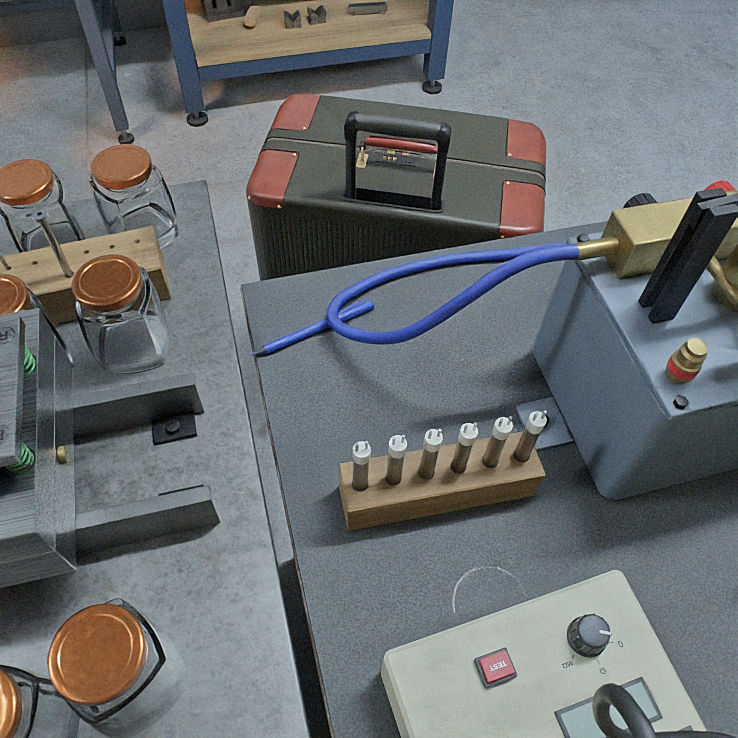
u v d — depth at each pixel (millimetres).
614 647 468
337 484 605
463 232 975
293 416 644
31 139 2113
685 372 467
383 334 622
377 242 1022
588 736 434
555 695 450
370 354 687
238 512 588
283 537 1400
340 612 542
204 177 2024
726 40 2552
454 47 2461
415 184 1004
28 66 2343
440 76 2242
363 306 710
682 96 2327
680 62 2451
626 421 531
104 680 415
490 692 450
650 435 504
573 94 2313
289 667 517
